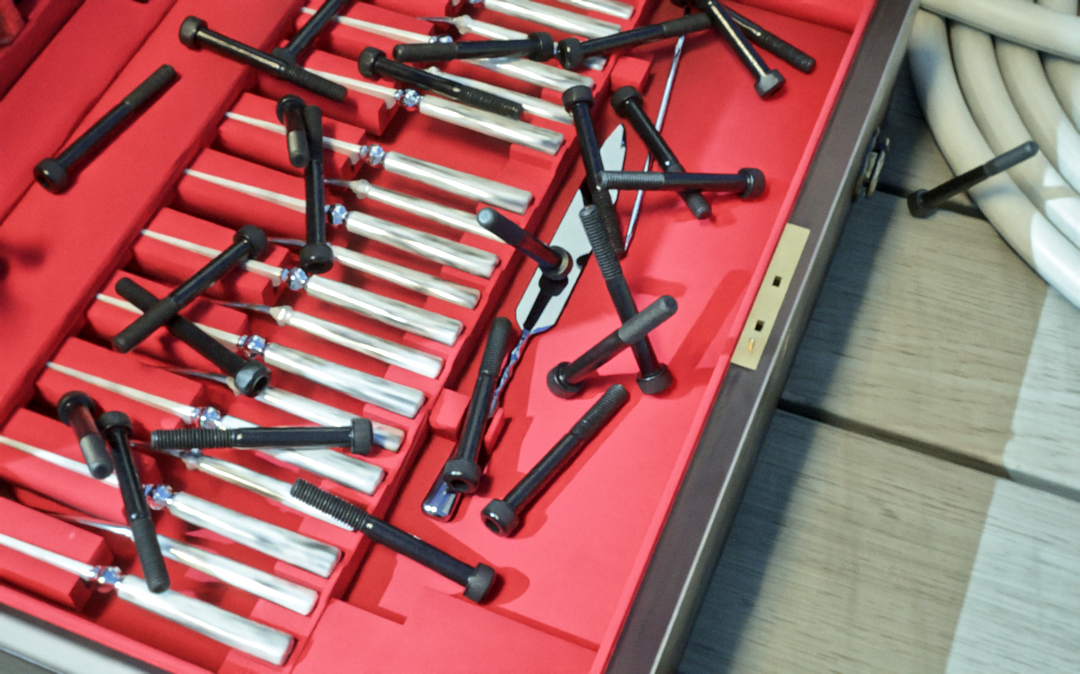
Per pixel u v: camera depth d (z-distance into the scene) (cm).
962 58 78.2
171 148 60.8
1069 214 71.9
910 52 78.9
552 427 56.2
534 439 55.9
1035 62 77.6
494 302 59.0
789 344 60.4
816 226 58.5
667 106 65.5
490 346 56.7
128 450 52.9
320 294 57.5
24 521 52.5
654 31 65.2
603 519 54.0
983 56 77.6
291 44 64.4
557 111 63.5
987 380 68.8
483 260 58.3
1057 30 75.9
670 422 56.3
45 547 51.9
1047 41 76.3
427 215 60.4
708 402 53.5
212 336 56.6
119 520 53.6
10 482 55.0
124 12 64.0
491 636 50.1
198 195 61.1
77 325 57.4
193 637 52.9
